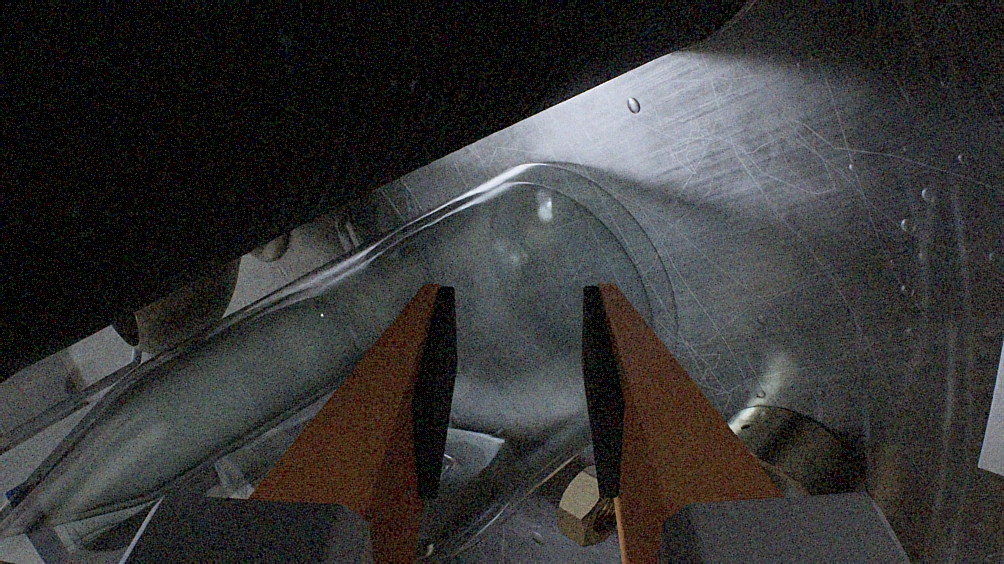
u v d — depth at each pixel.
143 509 0.533
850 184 0.184
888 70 0.164
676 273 0.239
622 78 0.221
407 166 0.134
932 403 0.191
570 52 0.134
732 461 0.063
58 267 0.084
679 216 0.229
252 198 0.103
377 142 0.115
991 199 0.158
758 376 0.233
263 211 0.107
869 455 0.213
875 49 0.164
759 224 0.210
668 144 0.220
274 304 0.473
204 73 0.085
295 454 0.066
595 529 0.297
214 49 0.084
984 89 0.149
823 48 0.174
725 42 0.192
